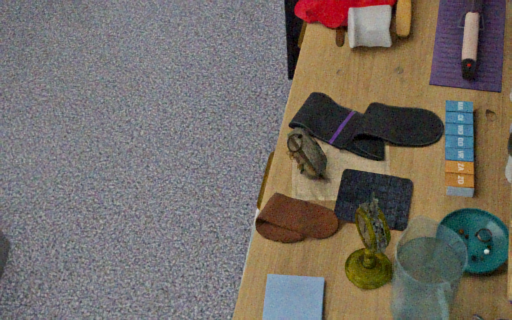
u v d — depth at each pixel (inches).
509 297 38.57
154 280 81.41
